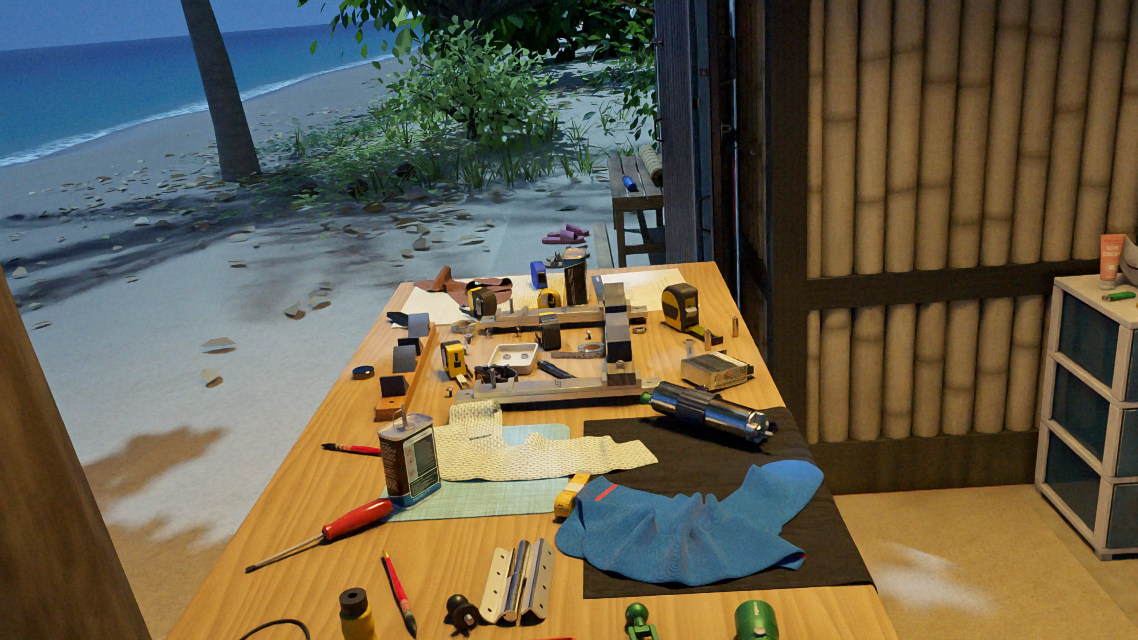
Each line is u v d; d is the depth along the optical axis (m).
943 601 2.198
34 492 1.627
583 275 1.869
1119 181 2.389
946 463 2.647
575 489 1.197
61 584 1.674
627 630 0.959
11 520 1.579
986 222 2.433
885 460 2.647
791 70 2.301
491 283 2.154
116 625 1.796
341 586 1.073
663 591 1.015
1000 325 2.513
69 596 1.690
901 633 2.102
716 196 2.570
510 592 1.009
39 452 1.642
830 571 1.025
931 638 2.079
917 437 2.629
